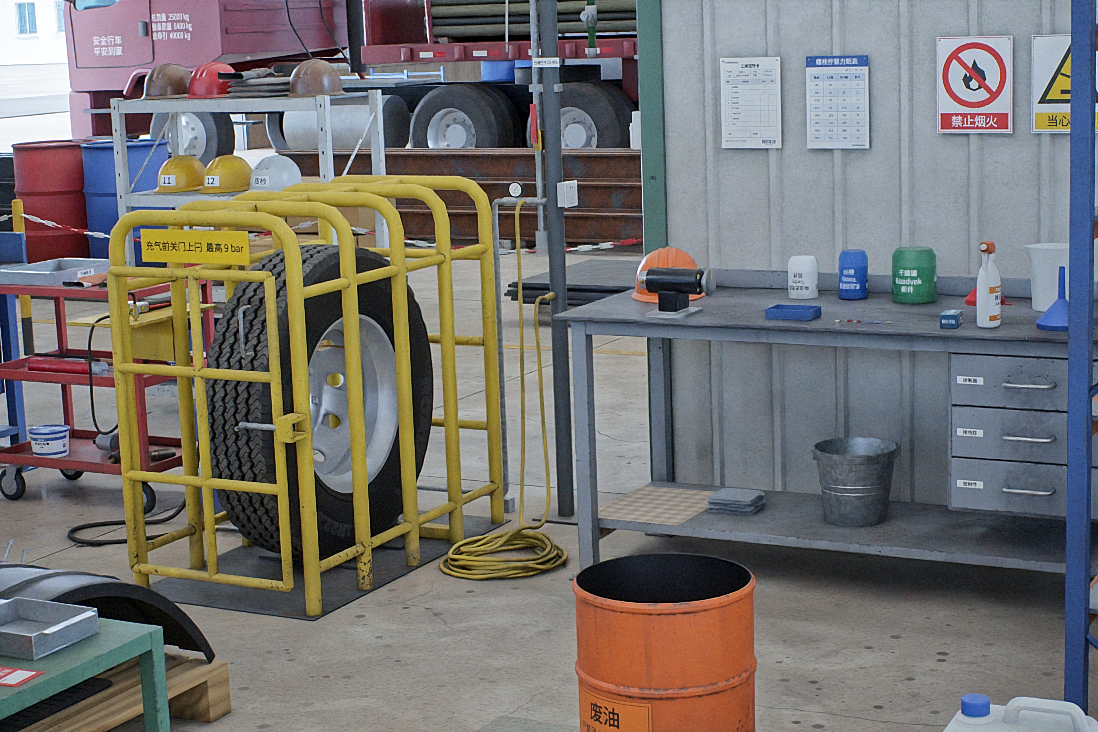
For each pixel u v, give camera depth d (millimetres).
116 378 6079
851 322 5751
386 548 6665
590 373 6134
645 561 4399
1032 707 3346
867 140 6339
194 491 6454
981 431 5558
